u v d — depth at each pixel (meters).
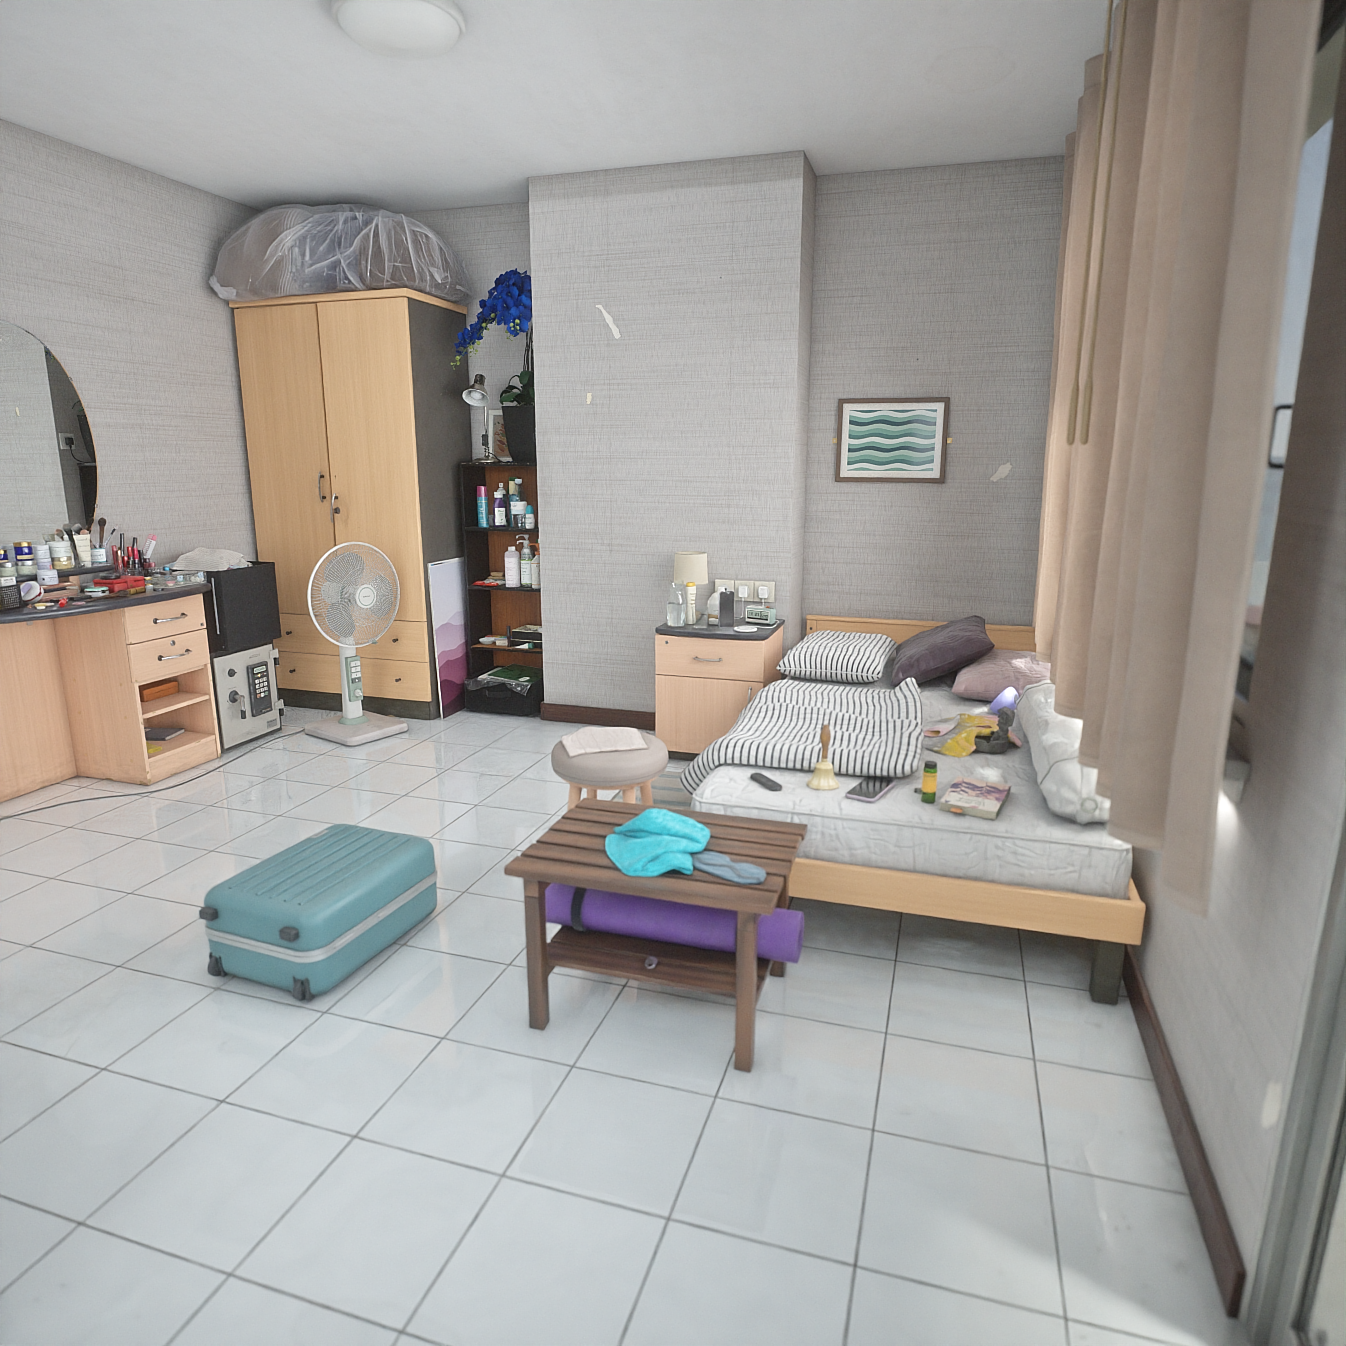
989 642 3.074
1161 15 1.502
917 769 2.258
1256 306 1.050
